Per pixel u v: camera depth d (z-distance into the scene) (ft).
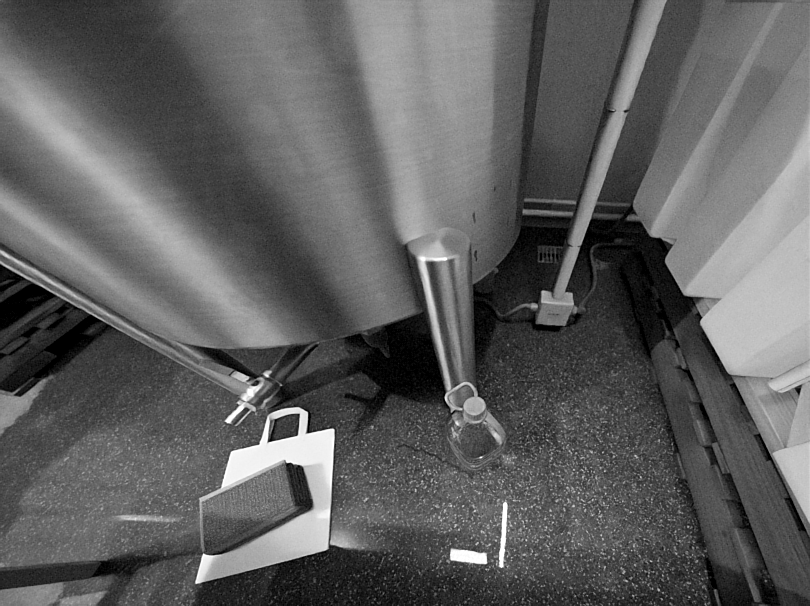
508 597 1.911
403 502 2.277
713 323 1.915
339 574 1.996
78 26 0.451
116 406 2.846
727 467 1.932
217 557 2.035
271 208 0.779
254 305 1.037
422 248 1.021
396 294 1.222
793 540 1.462
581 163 4.002
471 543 2.103
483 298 3.660
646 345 3.253
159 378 3.053
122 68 0.503
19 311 3.149
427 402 2.829
